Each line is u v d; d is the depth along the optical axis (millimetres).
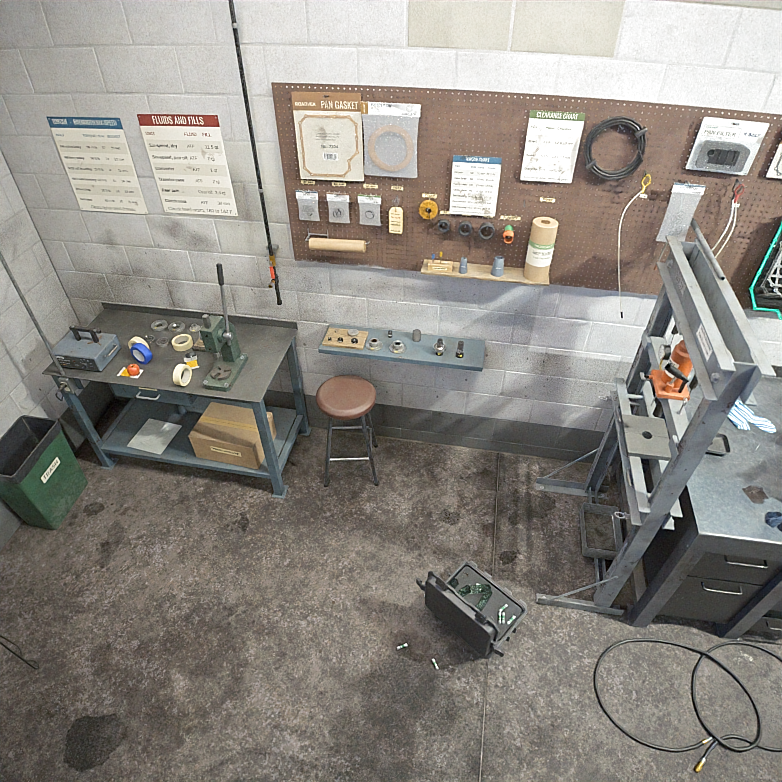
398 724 2407
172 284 3136
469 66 2102
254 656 2631
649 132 2113
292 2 2052
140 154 2609
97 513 3244
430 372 3242
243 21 2128
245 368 2924
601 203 2345
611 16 1898
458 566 2992
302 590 2890
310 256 2805
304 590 2890
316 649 2658
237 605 2825
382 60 2143
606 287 2616
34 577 2925
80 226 2968
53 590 2871
